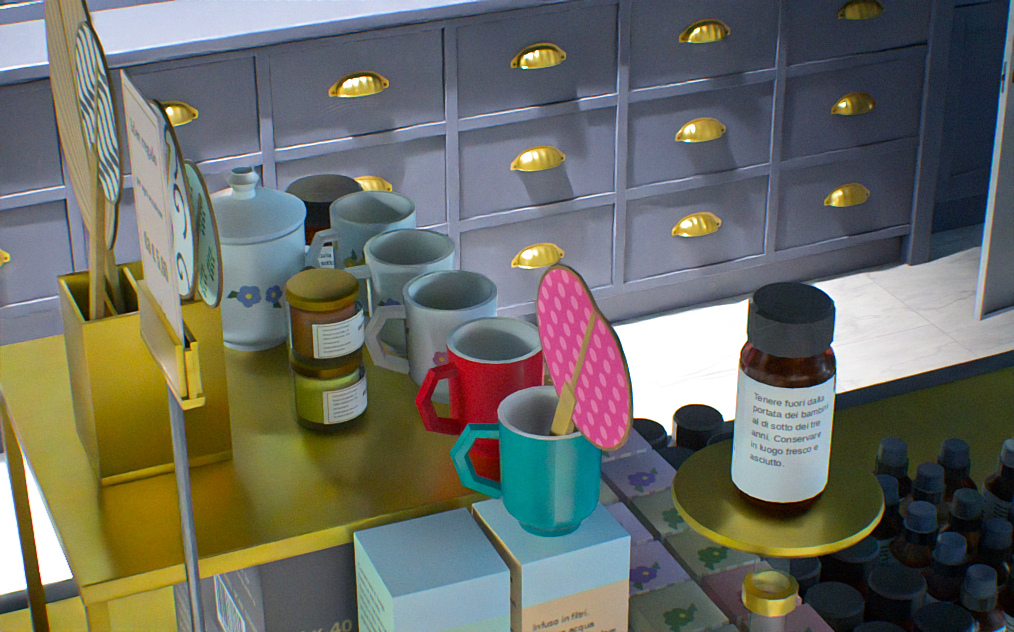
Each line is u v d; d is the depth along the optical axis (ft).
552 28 11.770
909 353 12.628
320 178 3.995
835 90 12.903
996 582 3.896
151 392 3.094
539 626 3.016
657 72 12.234
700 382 12.285
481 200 12.089
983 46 13.556
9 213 10.785
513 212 12.208
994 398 5.101
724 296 13.364
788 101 12.775
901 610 3.774
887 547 4.238
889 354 12.617
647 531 3.611
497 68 11.728
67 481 3.152
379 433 3.293
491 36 11.615
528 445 2.908
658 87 12.267
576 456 2.920
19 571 10.374
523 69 11.809
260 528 3.026
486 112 11.829
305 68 11.184
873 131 13.196
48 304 11.111
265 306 3.488
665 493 3.731
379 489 3.130
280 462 3.207
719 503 2.700
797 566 3.858
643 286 12.903
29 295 11.054
